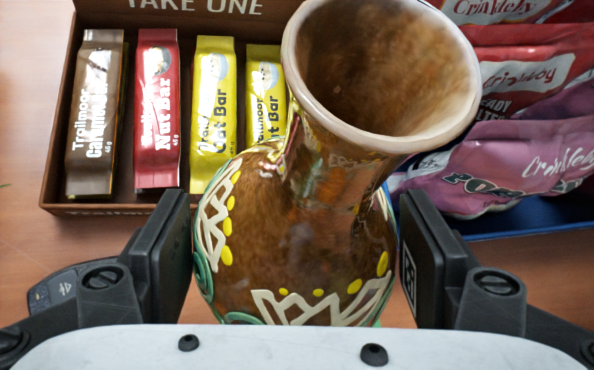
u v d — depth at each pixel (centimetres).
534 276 37.9
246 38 42.6
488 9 32.7
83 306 10.2
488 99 32.6
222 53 37.9
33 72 39.3
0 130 36.9
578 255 39.2
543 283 37.7
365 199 10.4
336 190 9.7
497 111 33.3
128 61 39.3
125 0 36.6
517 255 38.4
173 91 35.8
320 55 9.5
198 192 33.7
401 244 15.0
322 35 9.2
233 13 38.7
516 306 9.9
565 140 26.8
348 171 8.7
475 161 26.4
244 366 7.4
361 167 8.4
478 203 31.2
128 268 12.5
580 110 36.8
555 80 31.7
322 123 7.3
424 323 12.5
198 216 15.5
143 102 34.9
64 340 8.3
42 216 34.6
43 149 36.7
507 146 25.5
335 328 8.4
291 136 9.7
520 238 39.1
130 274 11.3
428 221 12.9
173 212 14.0
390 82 10.0
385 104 10.3
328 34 9.3
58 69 39.7
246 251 13.2
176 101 35.5
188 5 37.4
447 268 11.3
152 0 36.7
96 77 35.2
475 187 29.4
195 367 7.4
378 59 9.9
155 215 13.6
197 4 37.3
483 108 33.5
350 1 9.1
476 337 8.1
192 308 33.4
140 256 11.7
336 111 11.3
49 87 39.0
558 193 31.0
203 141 34.3
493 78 29.5
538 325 10.1
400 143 7.1
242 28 40.9
